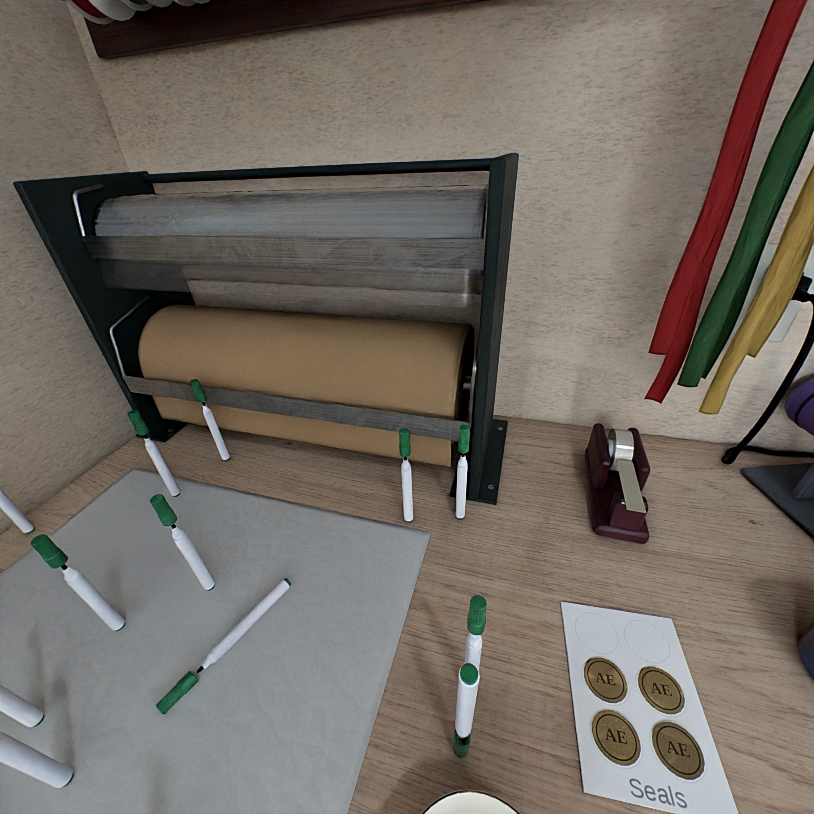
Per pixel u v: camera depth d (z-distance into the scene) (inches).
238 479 21.34
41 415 20.69
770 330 15.66
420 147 18.46
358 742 11.56
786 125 11.99
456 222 14.49
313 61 17.75
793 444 21.14
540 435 23.42
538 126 16.75
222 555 17.27
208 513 19.36
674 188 16.58
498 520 18.26
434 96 17.21
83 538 18.35
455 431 17.30
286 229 17.33
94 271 19.97
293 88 18.58
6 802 10.67
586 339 21.25
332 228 16.72
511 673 12.93
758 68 11.37
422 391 17.57
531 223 18.90
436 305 22.65
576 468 20.93
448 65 16.47
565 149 16.92
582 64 15.26
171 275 24.39
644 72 14.88
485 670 13.04
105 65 20.43
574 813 10.11
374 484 20.58
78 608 15.43
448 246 14.35
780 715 11.60
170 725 12.08
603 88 15.48
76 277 19.20
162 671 13.39
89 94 20.85
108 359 21.41
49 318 20.48
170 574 16.57
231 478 21.42
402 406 18.12
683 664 12.84
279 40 17.67
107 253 19.16
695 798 10.17
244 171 19.94
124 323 21.87
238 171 20.04
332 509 19.26
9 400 19.25
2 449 19.22
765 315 14.90
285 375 19.42
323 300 24.62
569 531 17.57
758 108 11.84
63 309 21.06
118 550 17.70
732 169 12.79
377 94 17.77
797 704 11.81
